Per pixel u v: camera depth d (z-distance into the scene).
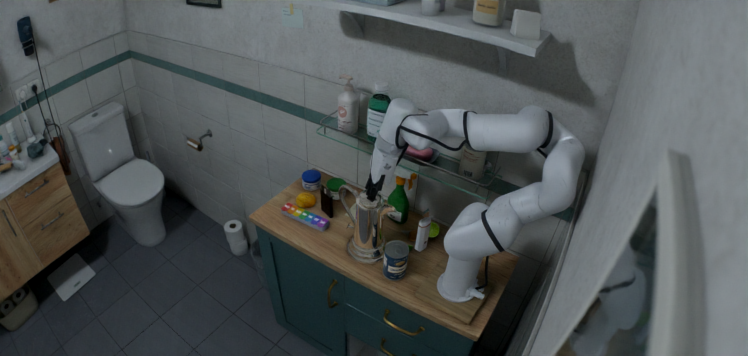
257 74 1.642
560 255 0.849
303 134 1.663
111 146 2.183
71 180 2.131
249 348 1.851
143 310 1.939
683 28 0.261
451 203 1.419
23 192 1.490
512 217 0.913
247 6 1.496
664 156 0.186
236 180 2.146
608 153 0.689
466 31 0.891
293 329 1.819
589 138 1.039
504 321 1.559
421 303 1.197
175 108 2.177
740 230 0.096
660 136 0.276
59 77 1.832
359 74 1.375
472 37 0.891
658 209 0.167
